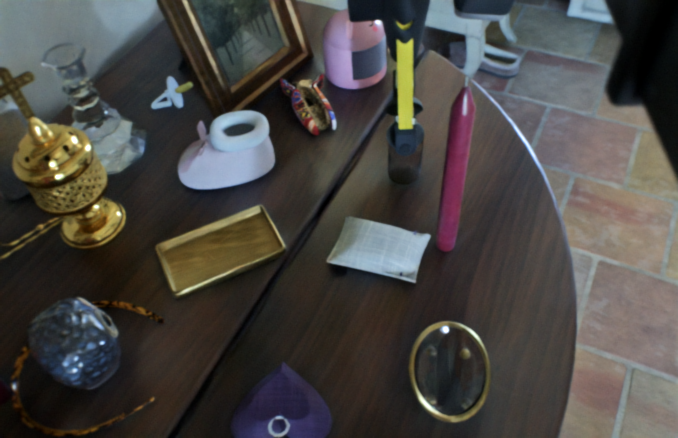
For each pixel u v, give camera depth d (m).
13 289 0.656
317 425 0.512
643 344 1.323
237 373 0.573
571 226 1.540
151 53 0.918
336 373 0.566
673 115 0.183
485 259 0.635
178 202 0.719
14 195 0.732
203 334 0.603
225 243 0.670
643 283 1.420
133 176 0.752
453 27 1.568
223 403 0.555
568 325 0.580
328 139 0.768
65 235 0.682
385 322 0.596
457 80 0.823
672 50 0.183
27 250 0.689
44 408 0.565
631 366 1.295
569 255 0.632
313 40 0.907
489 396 0.541
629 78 0.205
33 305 0.640
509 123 0.762
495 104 0.787
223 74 0.764
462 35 2.095
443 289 0.615
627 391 1.261
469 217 0.672
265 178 0.733
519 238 0.649
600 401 1.251
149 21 1.008
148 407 0.558
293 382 0.533
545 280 0.613
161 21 0.975
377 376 0.561
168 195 0.727
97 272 0.662
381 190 0.707
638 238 1.501
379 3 0.483
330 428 0.519
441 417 0.509
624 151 1.691
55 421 0.557
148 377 0.578
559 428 0.522
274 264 0.651
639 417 1.224
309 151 0.757
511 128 0.756
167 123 0.812
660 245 1.483
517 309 0.595
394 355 0.573
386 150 0.748
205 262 0.656
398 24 0.493
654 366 1.290
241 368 0.576
